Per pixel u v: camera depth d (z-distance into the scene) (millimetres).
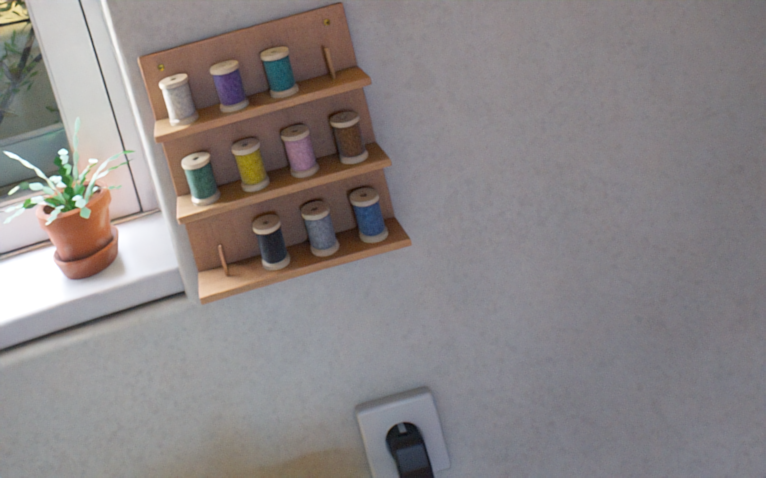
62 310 714
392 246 662
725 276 746
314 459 748
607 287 741
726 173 729
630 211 730
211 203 652
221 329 719
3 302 746
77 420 722
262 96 660
